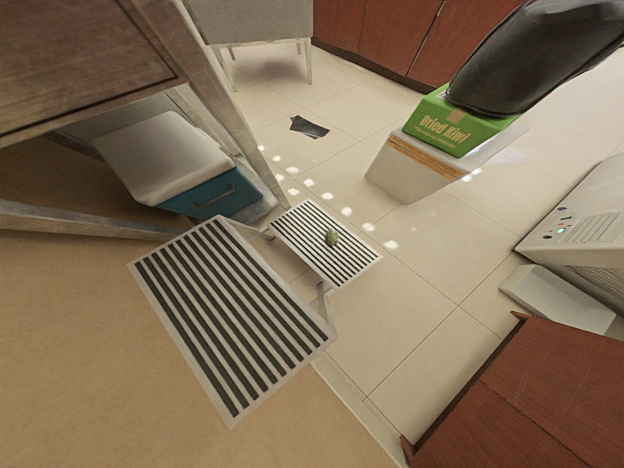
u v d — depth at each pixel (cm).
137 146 42.8
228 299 28.5
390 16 98.7
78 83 15.3
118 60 15.5
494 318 64.7
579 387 39.0
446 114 44.1
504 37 30.5
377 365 59.3
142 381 21.6
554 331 50.8
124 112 52.9
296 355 25.2
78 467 14.4
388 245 76.6
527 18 27.4
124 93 17.5
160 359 24.9
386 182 81.6
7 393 14.7
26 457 13.2
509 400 43.9
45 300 21.2
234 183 50.3
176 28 15.7
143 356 23.7
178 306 28.0
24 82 13.7
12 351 16.6
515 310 65.7
